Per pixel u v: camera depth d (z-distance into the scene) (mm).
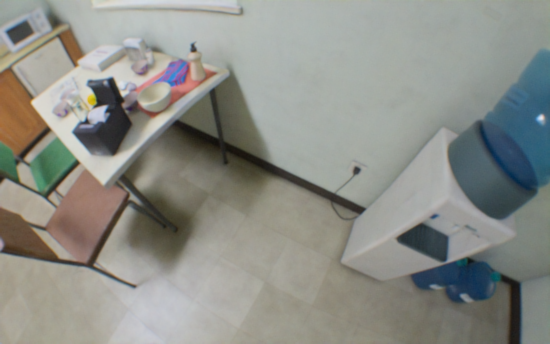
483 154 376
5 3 865
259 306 1016
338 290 1080
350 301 1042
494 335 817
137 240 1156
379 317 983
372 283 1101
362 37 589
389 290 1073
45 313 766
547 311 621
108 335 803
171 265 1098
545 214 551
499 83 426
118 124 630
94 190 818
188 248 1168
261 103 1058
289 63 805
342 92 789
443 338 869
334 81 770
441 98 584
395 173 948
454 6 371
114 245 1114
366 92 734
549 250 628
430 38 474
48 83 1386
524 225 662
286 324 966
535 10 242
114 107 605
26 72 1133
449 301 1002
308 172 1305
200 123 1500
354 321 976
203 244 1192
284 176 1468
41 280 874
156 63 995
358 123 860
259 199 1389
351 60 671
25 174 1314
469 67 459
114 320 860
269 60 837
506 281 1005
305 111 960
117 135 632
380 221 848
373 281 1108
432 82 566
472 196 414
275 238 1246
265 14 679
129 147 654
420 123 698
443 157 521
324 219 1333
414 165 725
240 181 1457
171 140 1634
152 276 1046
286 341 913
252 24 735
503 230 384
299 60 773
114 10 963
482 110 516
